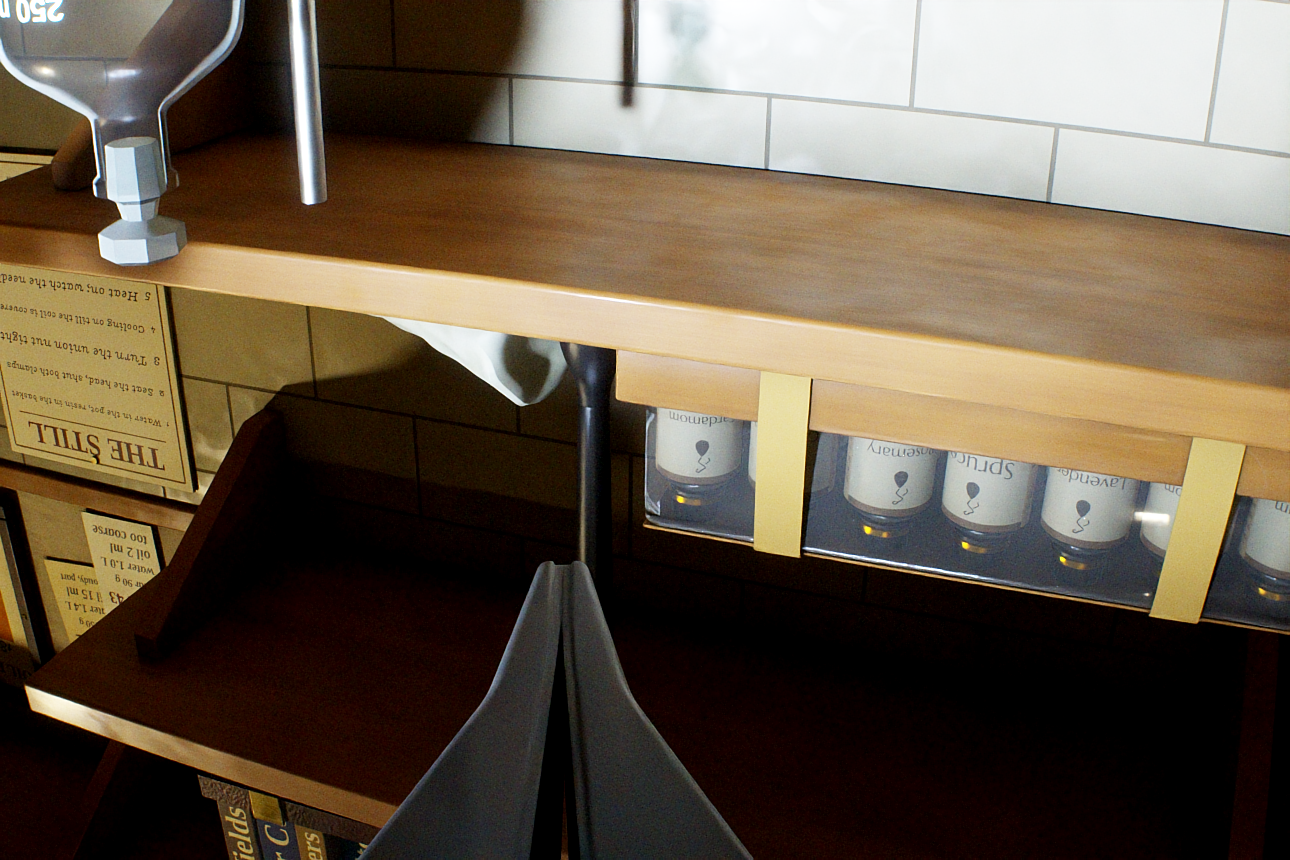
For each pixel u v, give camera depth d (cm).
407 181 64.3
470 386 79.5
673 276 50.9
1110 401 43.9
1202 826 63.2
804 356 47.2
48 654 107.7
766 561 77.3
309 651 77.5
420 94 72.6
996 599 73.0
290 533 88.8
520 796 11.9
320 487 87.3
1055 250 55.3
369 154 69.8
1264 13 55.6
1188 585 47.9
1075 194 62.3
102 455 93.3
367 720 71.5
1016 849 62.3
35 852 99.1
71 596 103.2
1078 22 58.9
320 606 82.1
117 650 76.7
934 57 62.0
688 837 11.4
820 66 64.2
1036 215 60.5
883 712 72.8
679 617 82.4
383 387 81.9
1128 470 46.6
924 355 45.6
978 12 60.4
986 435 47.9
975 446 48.2
